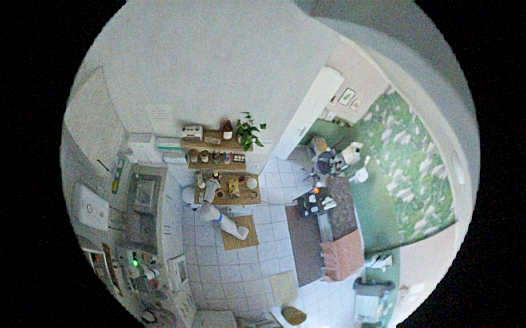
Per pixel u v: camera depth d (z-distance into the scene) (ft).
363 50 4.042
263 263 5.473
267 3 0.922
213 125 2.821
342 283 5.346
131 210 2.471
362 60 4.895
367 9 0.348
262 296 4.231
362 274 5.886
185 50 1.284
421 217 3.484
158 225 2.768
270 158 9.375
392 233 5.325
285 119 3.045
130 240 1.883
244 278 4.694
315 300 4.413
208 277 4.130
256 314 3.340
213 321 1.812
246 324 2.364
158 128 2.422
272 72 1.989
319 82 4.884
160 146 2.646
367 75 5.747
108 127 1.255
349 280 5.521
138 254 1.791
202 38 1.218
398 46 0.341
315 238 7.055
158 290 1.333
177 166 4.014
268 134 3.427
